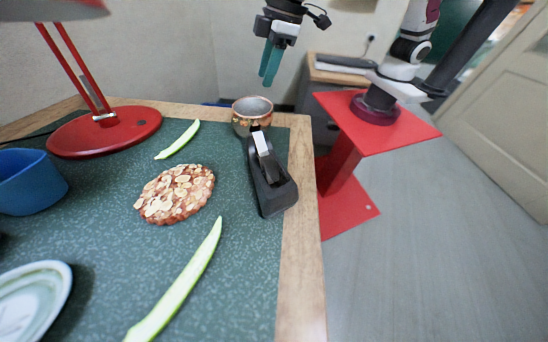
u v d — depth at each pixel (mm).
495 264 804
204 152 364
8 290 176
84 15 158
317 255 243
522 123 1144
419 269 747
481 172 1306
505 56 1292
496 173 1231
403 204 994
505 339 612
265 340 178
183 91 965
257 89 1486
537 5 1200
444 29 3699
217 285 205
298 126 482
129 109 420
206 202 281
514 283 753
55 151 306
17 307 169
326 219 855
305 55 1302
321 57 920
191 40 960
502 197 1136
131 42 605
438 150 1456
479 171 1312
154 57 719
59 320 171
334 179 814
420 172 1220
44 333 164
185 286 194
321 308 202
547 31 1107
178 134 395
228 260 226
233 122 376
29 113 388
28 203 222
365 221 876
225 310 190
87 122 367
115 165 312
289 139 433
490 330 625
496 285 738
